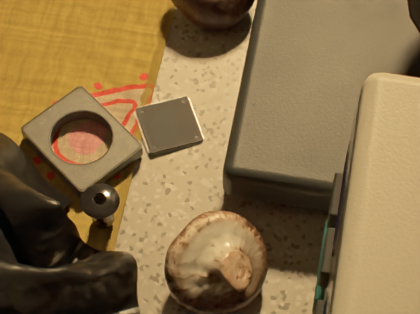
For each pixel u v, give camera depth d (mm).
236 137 547
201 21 607
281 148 544
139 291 542
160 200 567
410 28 580
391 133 412
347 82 563
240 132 548
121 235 557
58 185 569
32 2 628
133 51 612
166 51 613
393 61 570
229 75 606
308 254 553
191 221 526
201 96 599
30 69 605
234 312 537
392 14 585
